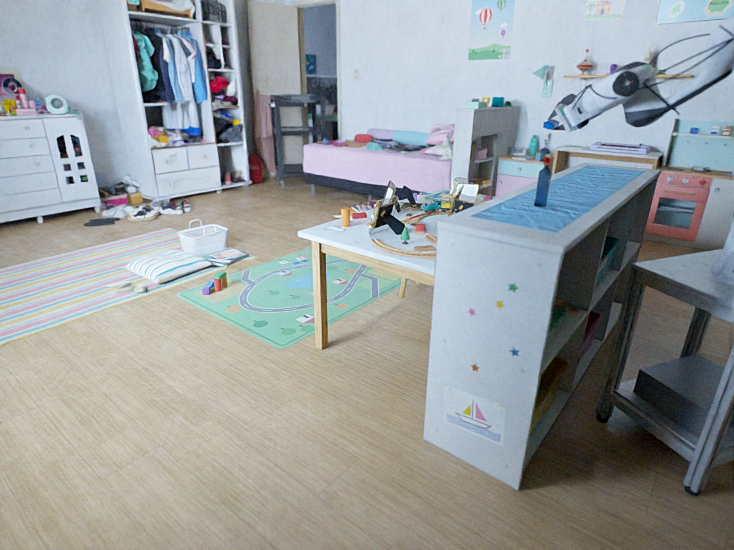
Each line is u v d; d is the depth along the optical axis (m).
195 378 1.921
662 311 2.552
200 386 1.870
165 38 4.460
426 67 4.881
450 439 1.520
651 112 1.284
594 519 1.311
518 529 1.279
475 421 1.429
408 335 2.274
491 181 4.297
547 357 1.318
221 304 2.564
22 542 1.226
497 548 1.225
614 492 1.400
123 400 1.782
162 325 2.341
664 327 2.380
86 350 2.114
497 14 4.271
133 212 4.156
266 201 4.885
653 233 3.693
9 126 3.668
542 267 1.147
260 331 2.287
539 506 1.350
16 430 1.622
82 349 2.121
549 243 1.122
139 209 4.228
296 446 1.564
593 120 4.028
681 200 3.763
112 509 1.325
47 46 4.060
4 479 1.421
